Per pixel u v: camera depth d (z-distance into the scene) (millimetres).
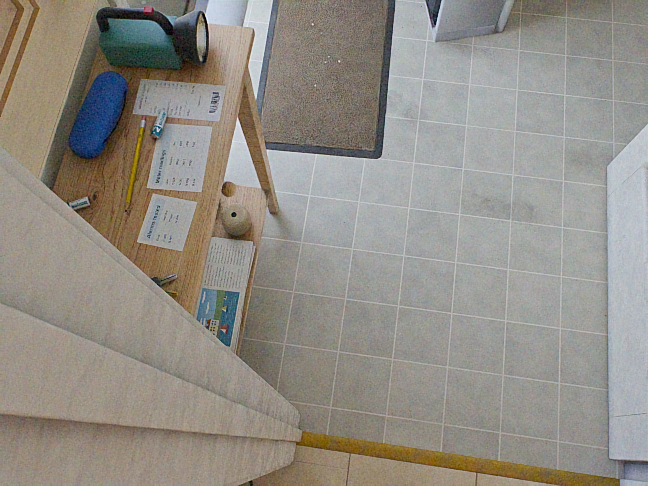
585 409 1615
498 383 1642
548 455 1580
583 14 2027
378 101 1928
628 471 1540
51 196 221
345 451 1592
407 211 1810
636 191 1611
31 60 497
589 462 1572
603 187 1822
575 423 1604
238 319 1508
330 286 1740
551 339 1678
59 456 241
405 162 1863
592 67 1959
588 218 1791
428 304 1717
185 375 414
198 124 1012
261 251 1779
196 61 1000
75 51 565
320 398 1639
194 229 951
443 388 1641
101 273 258
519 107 1917
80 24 568
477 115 1911
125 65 1045
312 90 1946
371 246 1777
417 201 1820
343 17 2036
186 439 439
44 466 230
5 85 471
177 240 945
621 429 1518
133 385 280
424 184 1838
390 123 1908
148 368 299
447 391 1638
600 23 2014
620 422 1529
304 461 1587
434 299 1721
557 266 1745
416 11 2045
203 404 426
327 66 1974
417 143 1883
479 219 1797
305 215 1813
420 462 1579
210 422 457
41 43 508
